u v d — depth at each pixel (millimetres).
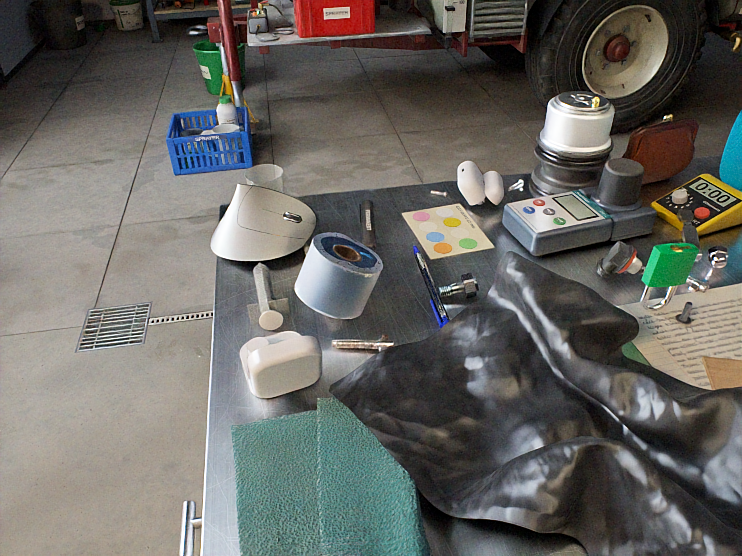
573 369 457
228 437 460
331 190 2421
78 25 4134
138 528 1259
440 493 403
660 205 700
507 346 506
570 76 2550
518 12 2386
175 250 2101
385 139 2805
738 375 491
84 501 1313
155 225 2239
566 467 358
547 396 477
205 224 2236
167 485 1343
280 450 444
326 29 2283
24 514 1288
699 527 315
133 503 1307
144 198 2408
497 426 459
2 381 1610
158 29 4530
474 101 3168
